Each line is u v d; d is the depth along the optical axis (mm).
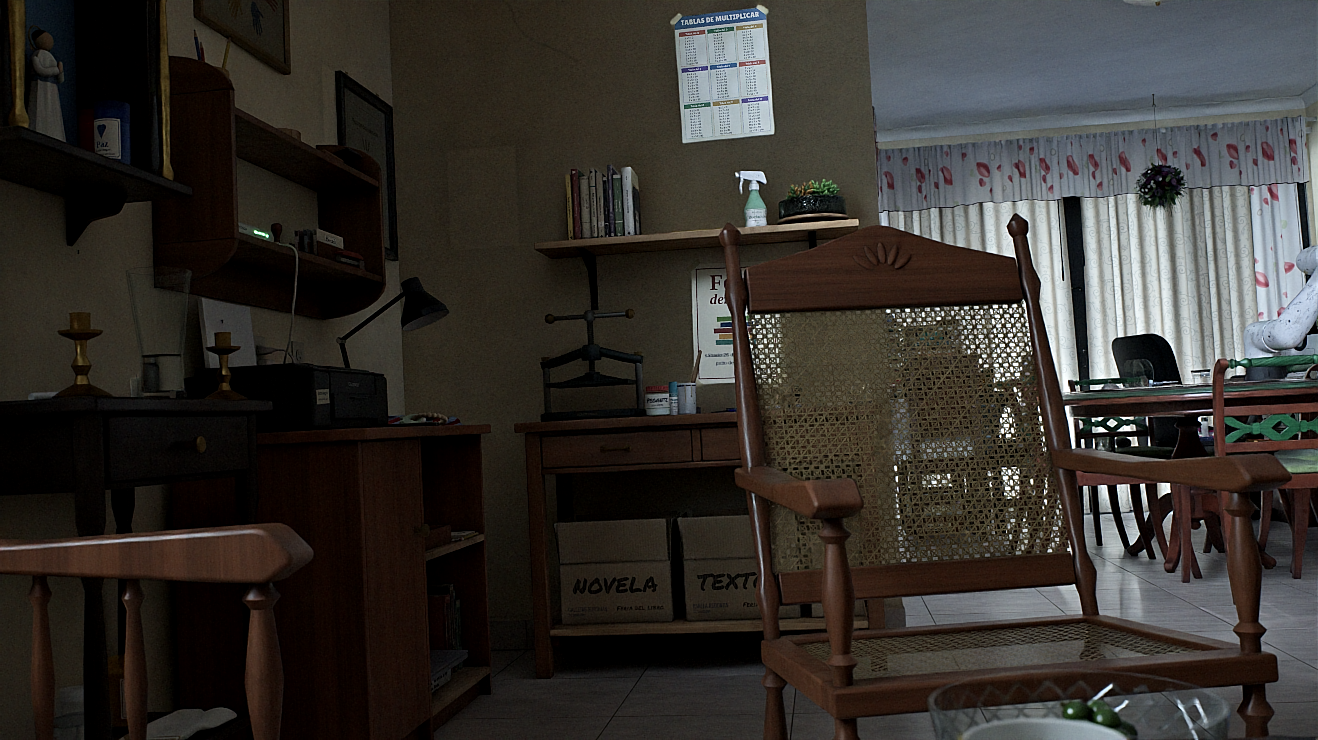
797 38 3799
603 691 3182
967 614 4073
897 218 7524
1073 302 7494
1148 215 7309
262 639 1328
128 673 1352
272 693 1325
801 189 3651
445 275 3931
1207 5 5499
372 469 2465
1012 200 7352
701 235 3584
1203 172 7240
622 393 3832
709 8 3843
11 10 1809
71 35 2231
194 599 2433
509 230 3907
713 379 3791
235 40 2874
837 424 1900
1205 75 6708
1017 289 1994
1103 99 7138
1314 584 4294
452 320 3921
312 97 3337
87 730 1703
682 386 3456
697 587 3405
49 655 1377
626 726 2799
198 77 2484
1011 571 1837
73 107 2226
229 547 1317
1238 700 2729
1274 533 5905
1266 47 6215
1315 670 2978
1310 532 5864
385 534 2516
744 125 3811
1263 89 7079
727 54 3828
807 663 1526
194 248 2470
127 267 2390
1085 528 6621
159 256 2480
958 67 6318
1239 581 1414
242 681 2412
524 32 3927
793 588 1798
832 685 1363
